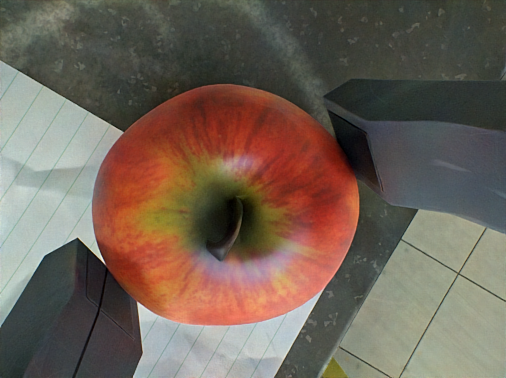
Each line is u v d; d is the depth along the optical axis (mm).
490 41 151
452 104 76
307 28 144
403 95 86
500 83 75
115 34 138
